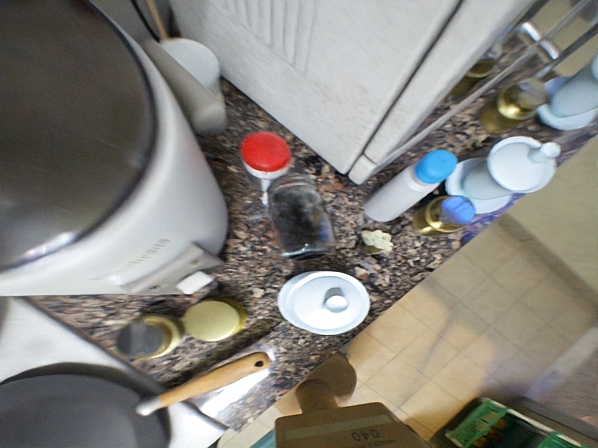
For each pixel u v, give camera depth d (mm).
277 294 287
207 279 205
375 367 1228
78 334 262
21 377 249
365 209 298
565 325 1376
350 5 138
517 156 240
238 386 281
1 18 88
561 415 1148
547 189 1030
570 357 1374
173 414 268
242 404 281
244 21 187
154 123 107
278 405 904
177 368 272
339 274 225
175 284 204
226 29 207
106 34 99
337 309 206
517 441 1176
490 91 326
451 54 129
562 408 1371
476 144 322
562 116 327
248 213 283
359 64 163
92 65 95
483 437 1167
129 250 121
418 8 121
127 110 99
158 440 249
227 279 280
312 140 262
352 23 145
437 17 121
